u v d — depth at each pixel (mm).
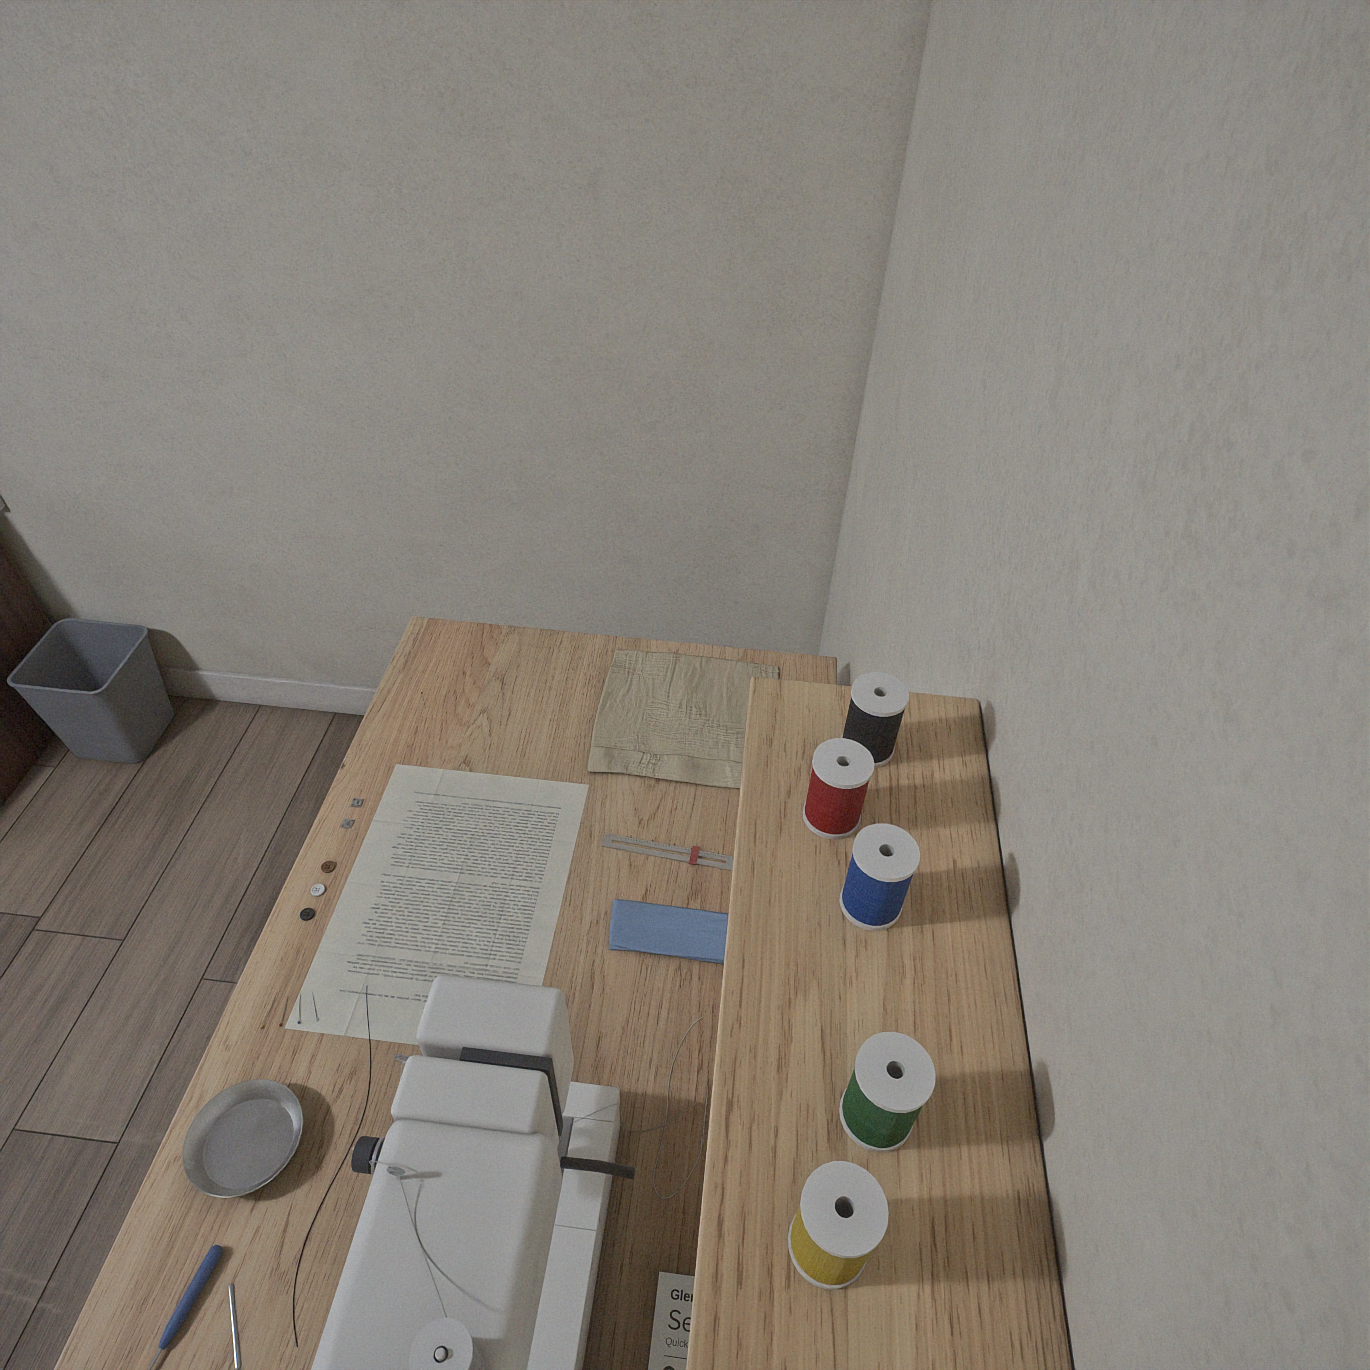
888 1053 381
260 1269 791
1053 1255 374
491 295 1488
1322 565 246
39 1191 1513
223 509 1855
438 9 1228
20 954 1793
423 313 1522
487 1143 592
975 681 602
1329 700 238
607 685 1265
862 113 1255
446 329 1537
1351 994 219
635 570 1843
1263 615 272
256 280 1515
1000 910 480
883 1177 392
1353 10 258
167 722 2186
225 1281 785
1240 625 284
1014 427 569
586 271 1444
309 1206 825
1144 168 400
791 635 1915
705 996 967
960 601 668
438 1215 564
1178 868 308
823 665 1305
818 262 1395
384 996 958
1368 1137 209
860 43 1201
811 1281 363
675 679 1278
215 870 1929
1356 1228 209
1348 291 247
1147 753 339
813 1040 431
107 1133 1575
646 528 1770
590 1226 747
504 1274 544
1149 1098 312
